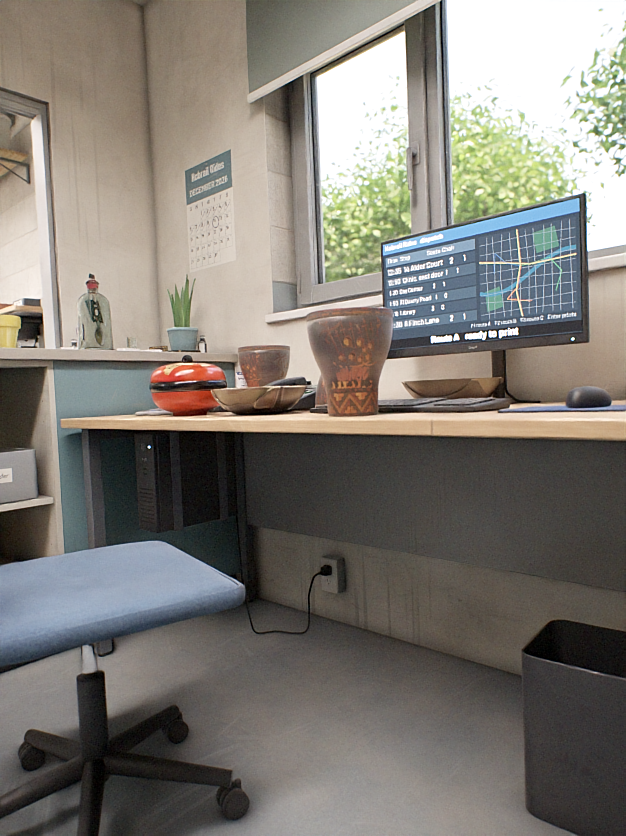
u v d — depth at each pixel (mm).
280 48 2038
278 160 2225
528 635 1616
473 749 1312
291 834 1081
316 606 2145
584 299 1276
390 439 1812
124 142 2569
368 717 1458
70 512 1883
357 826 1094
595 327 1453
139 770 1130
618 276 1412
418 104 1864
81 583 1088
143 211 2637
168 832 1099
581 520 1447
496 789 1179
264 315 2235
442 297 1503
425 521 1746
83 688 1120
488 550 1616
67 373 1876
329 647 1867
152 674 1733
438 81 1843
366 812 1130
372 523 1878
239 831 1094
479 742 1337
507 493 1570
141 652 1887
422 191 1873
